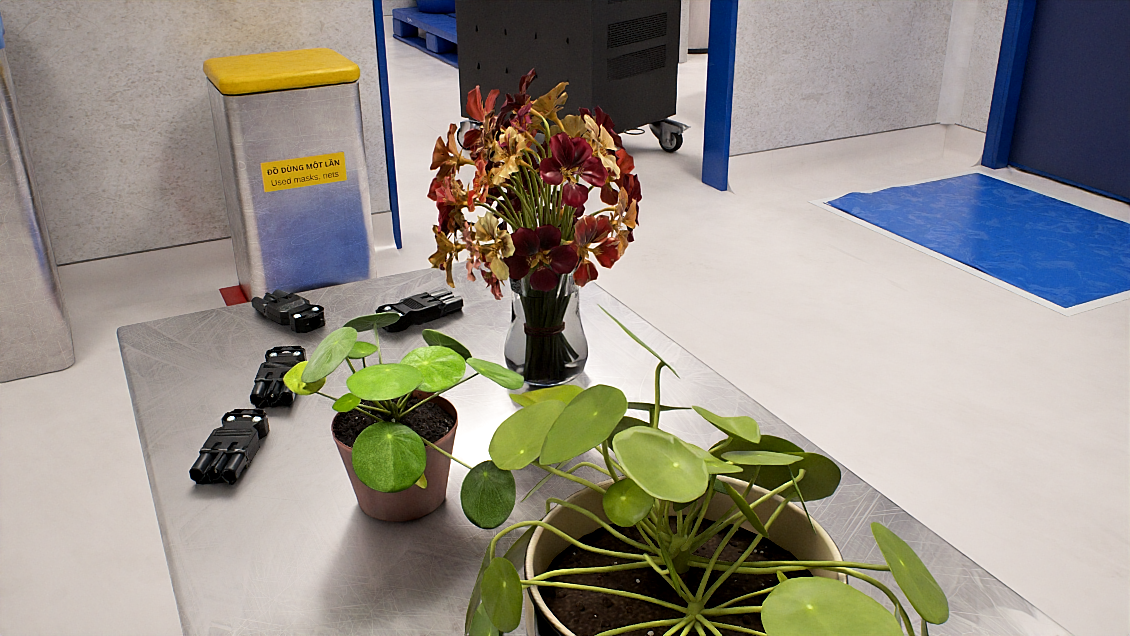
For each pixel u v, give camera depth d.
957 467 1.604
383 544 0.692
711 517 0.538
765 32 2.754
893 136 3.117
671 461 0.418
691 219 2.681
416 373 0.663
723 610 0.437
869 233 2.574
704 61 4.648
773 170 2.948
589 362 0.934
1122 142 2.731
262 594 0.646
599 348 0.959
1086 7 2.745
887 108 3.064
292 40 2.198
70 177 2.099
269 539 0.698
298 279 2.093
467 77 3.173
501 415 0.848
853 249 2.473
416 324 1.011
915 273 2.331
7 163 1.750
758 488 0.517
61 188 2.100
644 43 3.013
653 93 3.120
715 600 0.474
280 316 1.007
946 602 0.441
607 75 2.935
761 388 1.844
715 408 0.855
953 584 0.648
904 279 2.300
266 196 1.996
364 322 0.734
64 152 2.076
